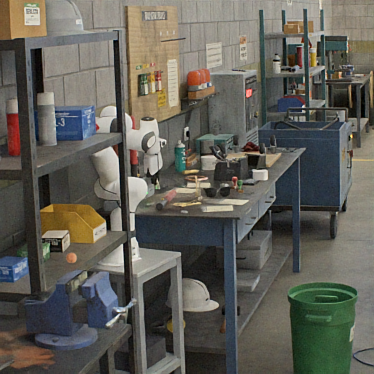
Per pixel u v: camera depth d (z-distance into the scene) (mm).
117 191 4009
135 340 3804
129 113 4873
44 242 3409
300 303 4207
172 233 4359
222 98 6488
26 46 2737
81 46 4201
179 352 4257
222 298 5191
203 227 4308
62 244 3403
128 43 4798
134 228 4094
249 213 4543
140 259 4073
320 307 4158
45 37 2884
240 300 5140
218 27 6830
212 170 5446
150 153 4314
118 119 3643
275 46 9261
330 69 12157
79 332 2600
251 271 5718
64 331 2571
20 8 2866
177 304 4211
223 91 6476
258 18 8361
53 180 3930
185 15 5930
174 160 5742
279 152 6016
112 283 4380
